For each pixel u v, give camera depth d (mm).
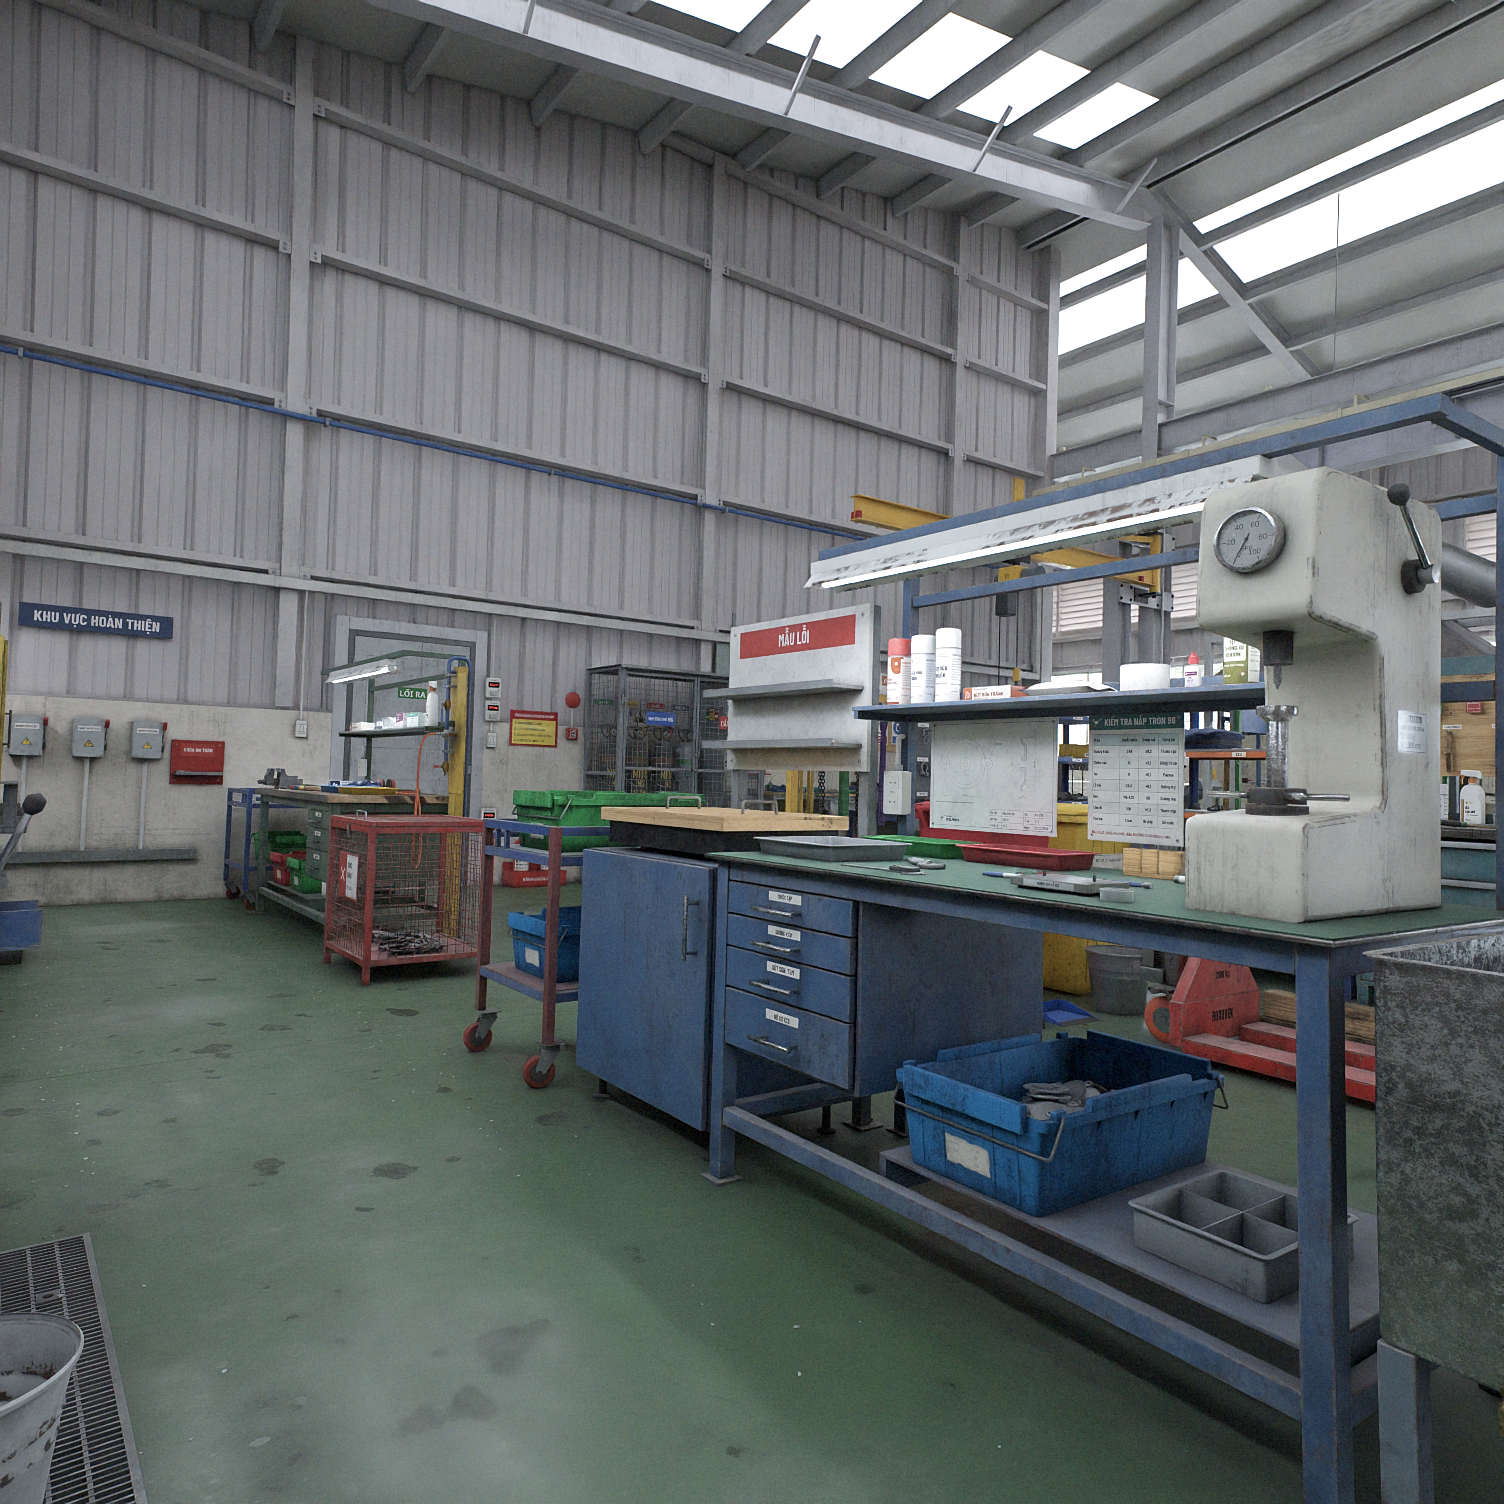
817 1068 2262
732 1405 1655
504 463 9020
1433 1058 1211
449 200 9003
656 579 10163
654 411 10217
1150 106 10736
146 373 7596
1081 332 15090
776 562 11061
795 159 10993
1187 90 10422
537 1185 2494
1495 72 10200
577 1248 2173
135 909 7020
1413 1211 1223
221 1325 1863
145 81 7697
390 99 8733
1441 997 1207
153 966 5076
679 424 10353
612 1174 2571
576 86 9306
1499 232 11823
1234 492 1696
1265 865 1582
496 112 9270
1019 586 2676
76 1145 2714
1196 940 1574
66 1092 3141
